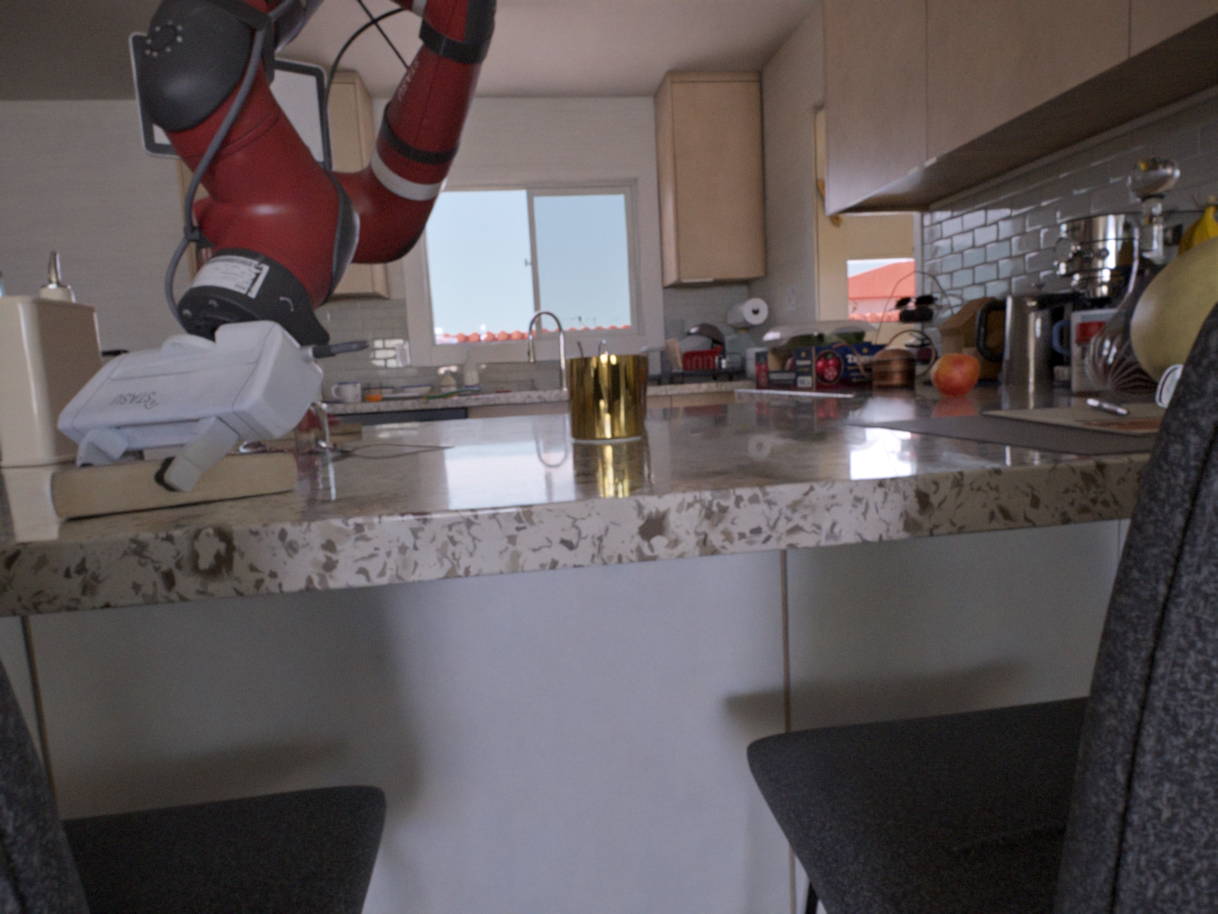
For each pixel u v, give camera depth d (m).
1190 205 1.393
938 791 0.527
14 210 3.499
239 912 0.442
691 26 3.069
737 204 3.619
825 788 0.535
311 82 1.119
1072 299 1.280
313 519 0.398
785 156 3.354
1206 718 0.229
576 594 0.737
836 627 0.778
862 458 0.523
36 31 2.818
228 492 0.491
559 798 0.758
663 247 3.843
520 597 0.730
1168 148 1.430
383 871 0.741
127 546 0.383
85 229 3.547
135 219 3.571
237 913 0.442
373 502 0.445
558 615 0.737
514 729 0.743
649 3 2.858
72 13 2.702
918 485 0.438
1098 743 0.251
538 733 0.747
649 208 3.874
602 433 0.753
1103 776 0.250
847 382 1.920
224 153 0.528
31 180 3.495
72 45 2.944
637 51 3.280
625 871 0.776
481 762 0.742
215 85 0.504
